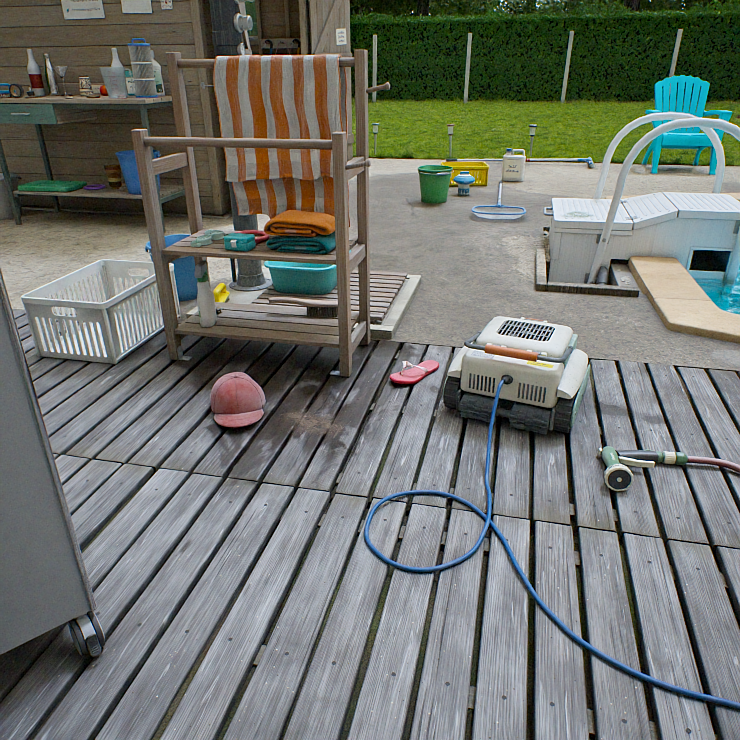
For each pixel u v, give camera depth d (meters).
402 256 3.571
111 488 1.627
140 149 1.990
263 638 1.214
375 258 3.540
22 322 2.686
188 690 1.099
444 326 2.620
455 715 1.053
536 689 1.096
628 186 5.489
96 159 4.549
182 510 1.544
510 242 3.826
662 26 15.944
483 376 1.846
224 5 2.453
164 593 1.302
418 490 1.589
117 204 4.671
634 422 1.905
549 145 8.001
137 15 4.040
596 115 12.225
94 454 1.774
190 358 2.330
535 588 1.307
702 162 6.570
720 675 1.117
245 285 2.956
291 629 1.217
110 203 4.681
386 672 1.128
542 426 1.809
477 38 17.020
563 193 5.226
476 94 17.621
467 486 1.621
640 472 1.668
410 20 17.183
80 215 4.624
